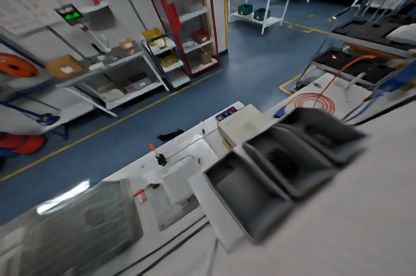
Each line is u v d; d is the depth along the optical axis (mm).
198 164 711
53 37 1554
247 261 173
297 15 3581
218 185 286
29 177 1847
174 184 632
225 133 682
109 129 2154
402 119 257
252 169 256
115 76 2238
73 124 2336
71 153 1984
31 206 1612
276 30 3269
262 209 248
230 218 254
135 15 1800
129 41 1748
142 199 705
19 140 1925
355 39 1216
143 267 556
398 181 130
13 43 1433
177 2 1912
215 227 249
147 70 2461
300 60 2492
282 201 210
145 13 1841
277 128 287
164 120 2105
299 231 159
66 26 1545
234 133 666
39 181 1790
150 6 1814
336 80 995
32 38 1477
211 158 772
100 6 1423
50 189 1704
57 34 1551
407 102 329
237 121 704
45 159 1985
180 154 812
